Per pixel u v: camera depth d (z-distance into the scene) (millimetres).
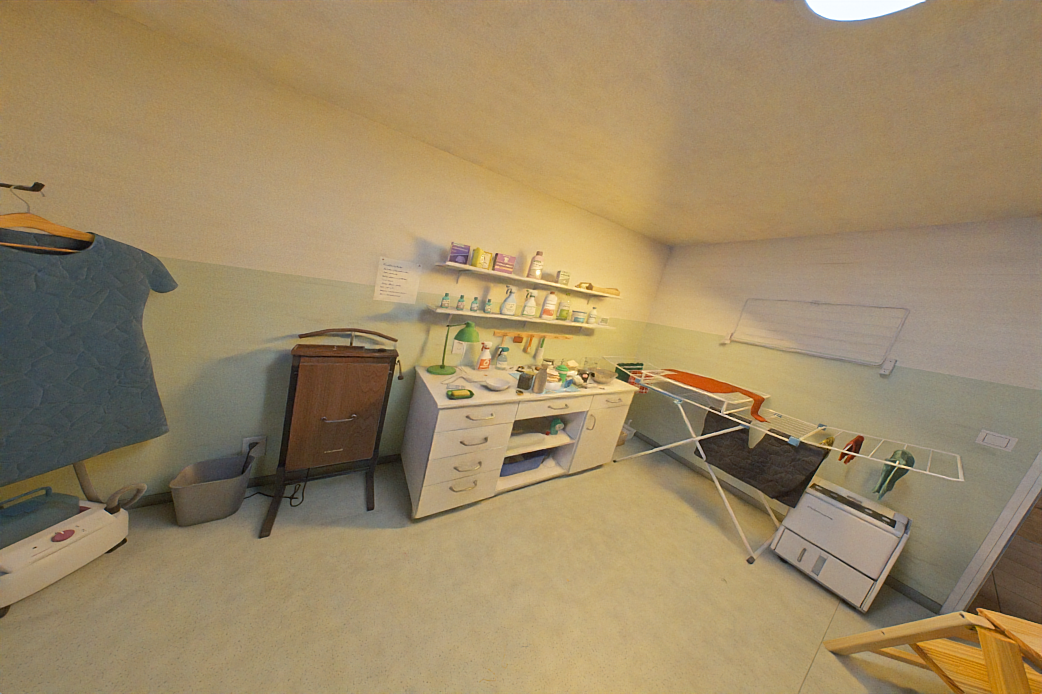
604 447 1955
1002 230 1278
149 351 1109
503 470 1648
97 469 1125
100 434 945
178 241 1070
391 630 924
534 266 1764
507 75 885
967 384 1301
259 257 1198
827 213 1487
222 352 1221
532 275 1773
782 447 1389
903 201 1259
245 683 761
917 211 1327
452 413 1245
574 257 2076
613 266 2311
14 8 795
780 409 1839
